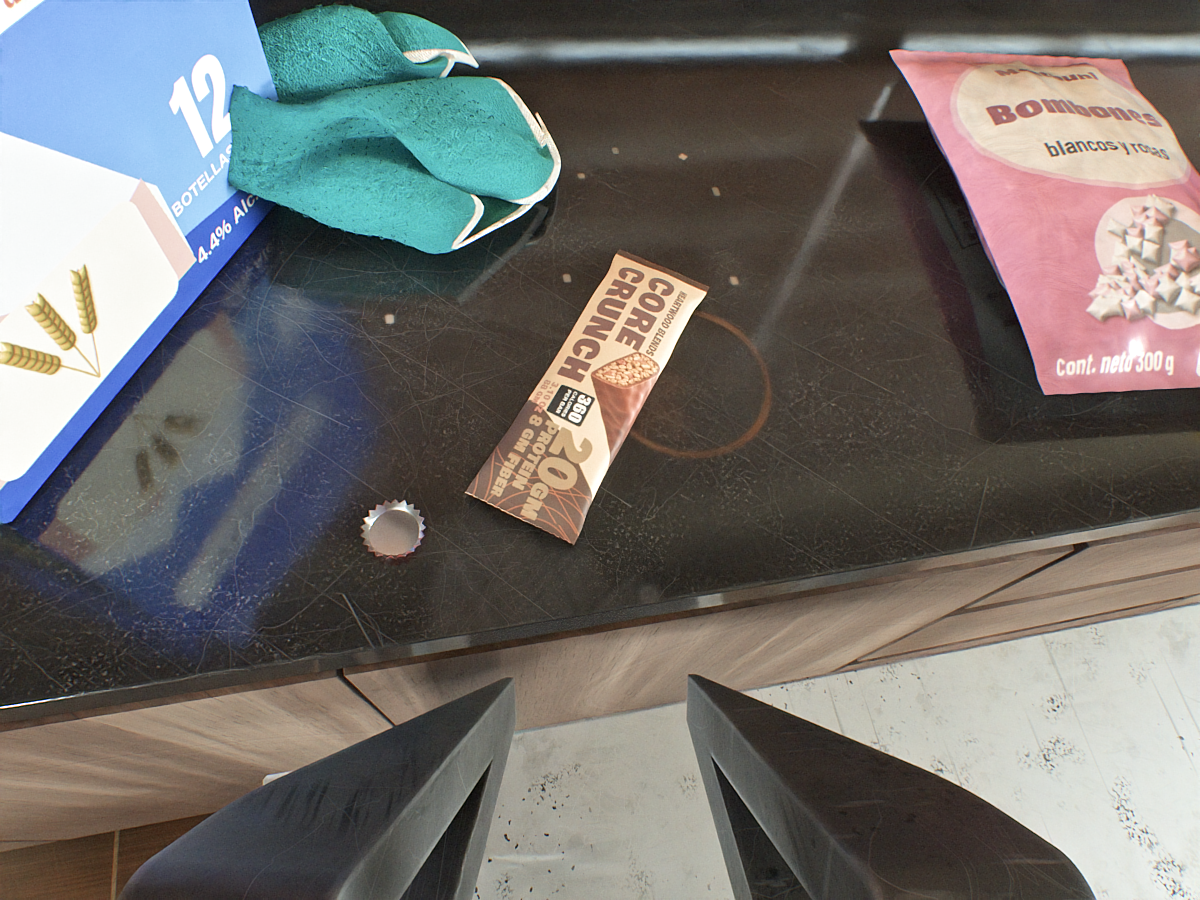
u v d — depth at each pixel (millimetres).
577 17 572
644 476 400
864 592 481
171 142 356
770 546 390
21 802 594
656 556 380
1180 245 446
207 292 421
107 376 373
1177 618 372
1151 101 612
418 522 372
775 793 89
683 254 474
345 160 414
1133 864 316
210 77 364
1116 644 362
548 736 313
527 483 374
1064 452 439
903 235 505
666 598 371
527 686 552
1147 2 684
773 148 530
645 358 414
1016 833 71
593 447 386
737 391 432
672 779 311
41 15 273
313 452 384
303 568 357
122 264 355
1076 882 64
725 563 383
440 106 428
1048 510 420
